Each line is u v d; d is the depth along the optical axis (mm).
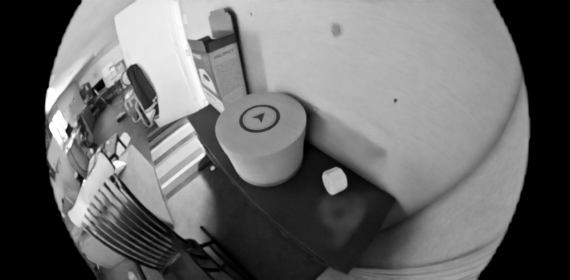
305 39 381
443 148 248
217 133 434
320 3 285
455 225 148
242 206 1306
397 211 471
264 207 468
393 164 396
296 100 557
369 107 367
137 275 494
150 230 511
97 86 2467
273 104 511
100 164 298
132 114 1846
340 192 490
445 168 257
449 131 221
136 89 1408
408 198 402
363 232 385
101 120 2521
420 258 188
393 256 319
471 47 101
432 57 187
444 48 156
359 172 527
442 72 185
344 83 382
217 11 511
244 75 708
